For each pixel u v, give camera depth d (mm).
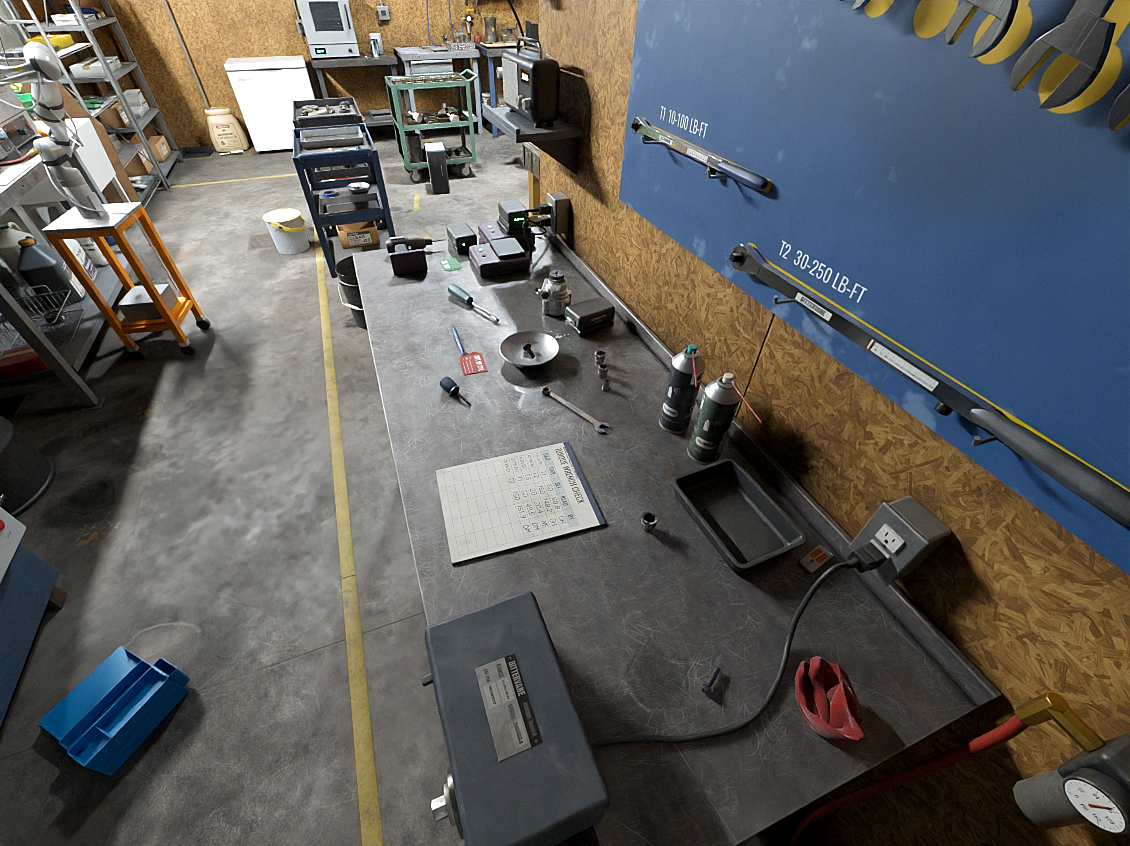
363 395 2513
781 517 854
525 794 495
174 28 5022
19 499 1952
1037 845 655
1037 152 470
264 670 1539
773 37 709
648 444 1028
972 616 662
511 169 5249
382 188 2878
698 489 936
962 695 679
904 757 833
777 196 772
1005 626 624
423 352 1263
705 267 1012
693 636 736
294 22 5357
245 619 1658
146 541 1876
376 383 2585
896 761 853
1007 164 494
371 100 6057
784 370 875
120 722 1361
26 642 1476
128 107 4288
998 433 537
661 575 808
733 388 870
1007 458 558
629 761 620
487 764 513
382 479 2108
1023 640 608
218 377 2613
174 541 1877
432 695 1490
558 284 1341
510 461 983
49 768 1350
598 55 1199
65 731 1410
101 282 2919
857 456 773
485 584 795
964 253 549
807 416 850
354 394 2520
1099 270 450
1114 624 519
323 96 5423
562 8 1309
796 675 684
